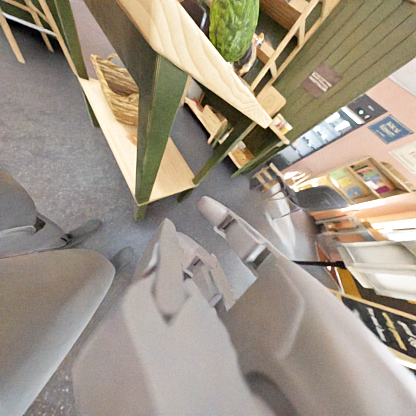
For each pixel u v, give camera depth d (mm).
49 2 814
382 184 2235
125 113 540
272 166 1757
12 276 64
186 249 105
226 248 903
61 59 966
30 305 60
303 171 2863
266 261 71
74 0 1759
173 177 583
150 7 68
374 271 635
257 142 1666
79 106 825
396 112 2004
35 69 782
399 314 1060
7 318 52
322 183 2938
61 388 319
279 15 1076
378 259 664
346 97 1023
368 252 717
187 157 1259
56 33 782
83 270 104
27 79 716
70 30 461
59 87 814
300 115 1266
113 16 156
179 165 659
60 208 501
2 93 603
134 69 158
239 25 111
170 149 690
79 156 653
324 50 1033
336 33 967
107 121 532
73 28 461
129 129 585
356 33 905
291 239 1661
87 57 1186
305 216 2790
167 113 159
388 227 2154
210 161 503
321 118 1164
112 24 165
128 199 681
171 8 70
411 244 628
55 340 59
